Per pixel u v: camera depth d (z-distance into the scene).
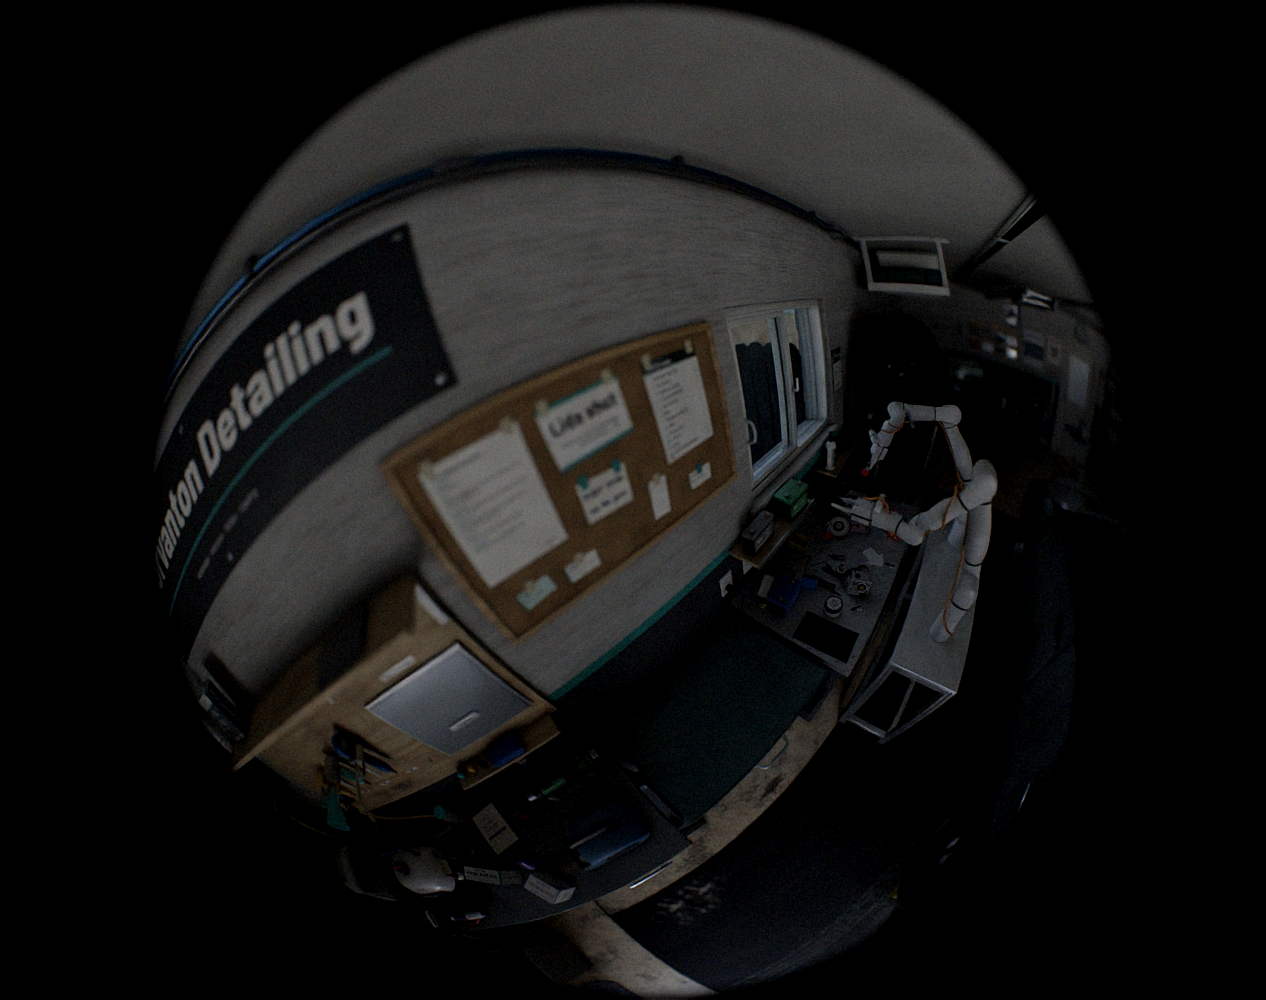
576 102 0.166
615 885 0.378
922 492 2.425
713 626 1.250
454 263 0.355
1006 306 1.444
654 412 0.713
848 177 0.416
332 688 0.228
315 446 0.293
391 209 0.221
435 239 0.310
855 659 0.858
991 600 1.174
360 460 0.362
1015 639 0.803
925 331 1.158
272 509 0.242
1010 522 1.490
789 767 1.120
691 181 0.552
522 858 0.440
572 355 0.561
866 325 1.760
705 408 0.817
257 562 0.217
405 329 0.347
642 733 0.892
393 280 0.296
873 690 0.892
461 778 0.555
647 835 0.482
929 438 3.136
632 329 0.623
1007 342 1.722
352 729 0.360
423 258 0.314
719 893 0.546
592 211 0.459
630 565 0.825
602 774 0.763
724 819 0.971
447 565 0.499
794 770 1.093
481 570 0.551
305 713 0.178
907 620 0.855
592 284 0.530
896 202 0.479
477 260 0.378
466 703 0.565
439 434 0.435
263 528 0.228
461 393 0.452
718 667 1.047
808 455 1.353
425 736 0.496
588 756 0.752
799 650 1.066
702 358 0.761
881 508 0.823
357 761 0.305
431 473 0.445
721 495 0.997
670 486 0.818
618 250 0.532
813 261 1.044
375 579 0.417
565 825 0.593
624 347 0.607
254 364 0.148
